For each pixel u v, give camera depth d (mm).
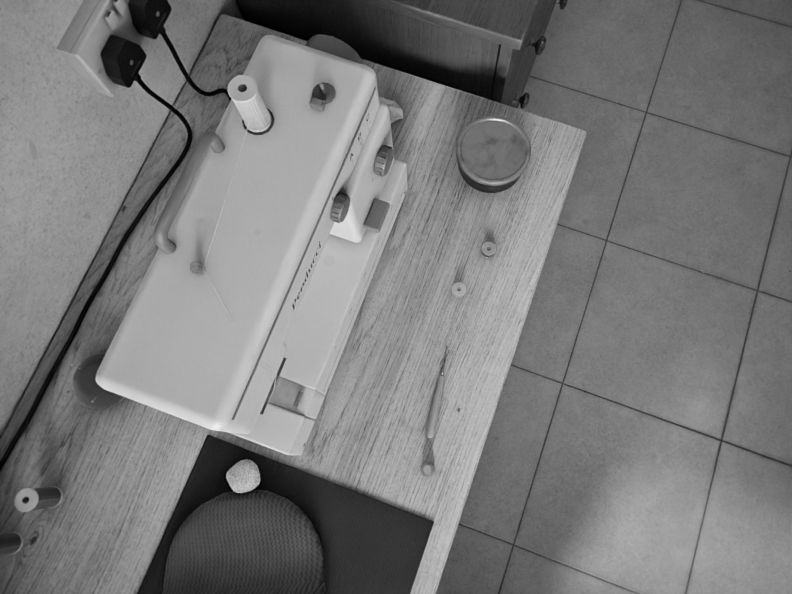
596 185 1749
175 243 610
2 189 719
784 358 1627
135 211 935
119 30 775
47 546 820
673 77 1832
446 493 833
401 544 814
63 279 874
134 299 599
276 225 615
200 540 797
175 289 599
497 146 910
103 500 833
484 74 998
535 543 1518
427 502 830
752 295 1669
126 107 879
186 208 619
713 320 1652
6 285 775
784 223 1718
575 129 964
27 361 861
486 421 856
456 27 897
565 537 1522
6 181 721
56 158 783
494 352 879
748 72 1834
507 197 937
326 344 794
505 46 920
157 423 858
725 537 1520
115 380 578
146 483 838
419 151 957
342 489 832
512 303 897
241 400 591
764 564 1505
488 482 1554
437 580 807
